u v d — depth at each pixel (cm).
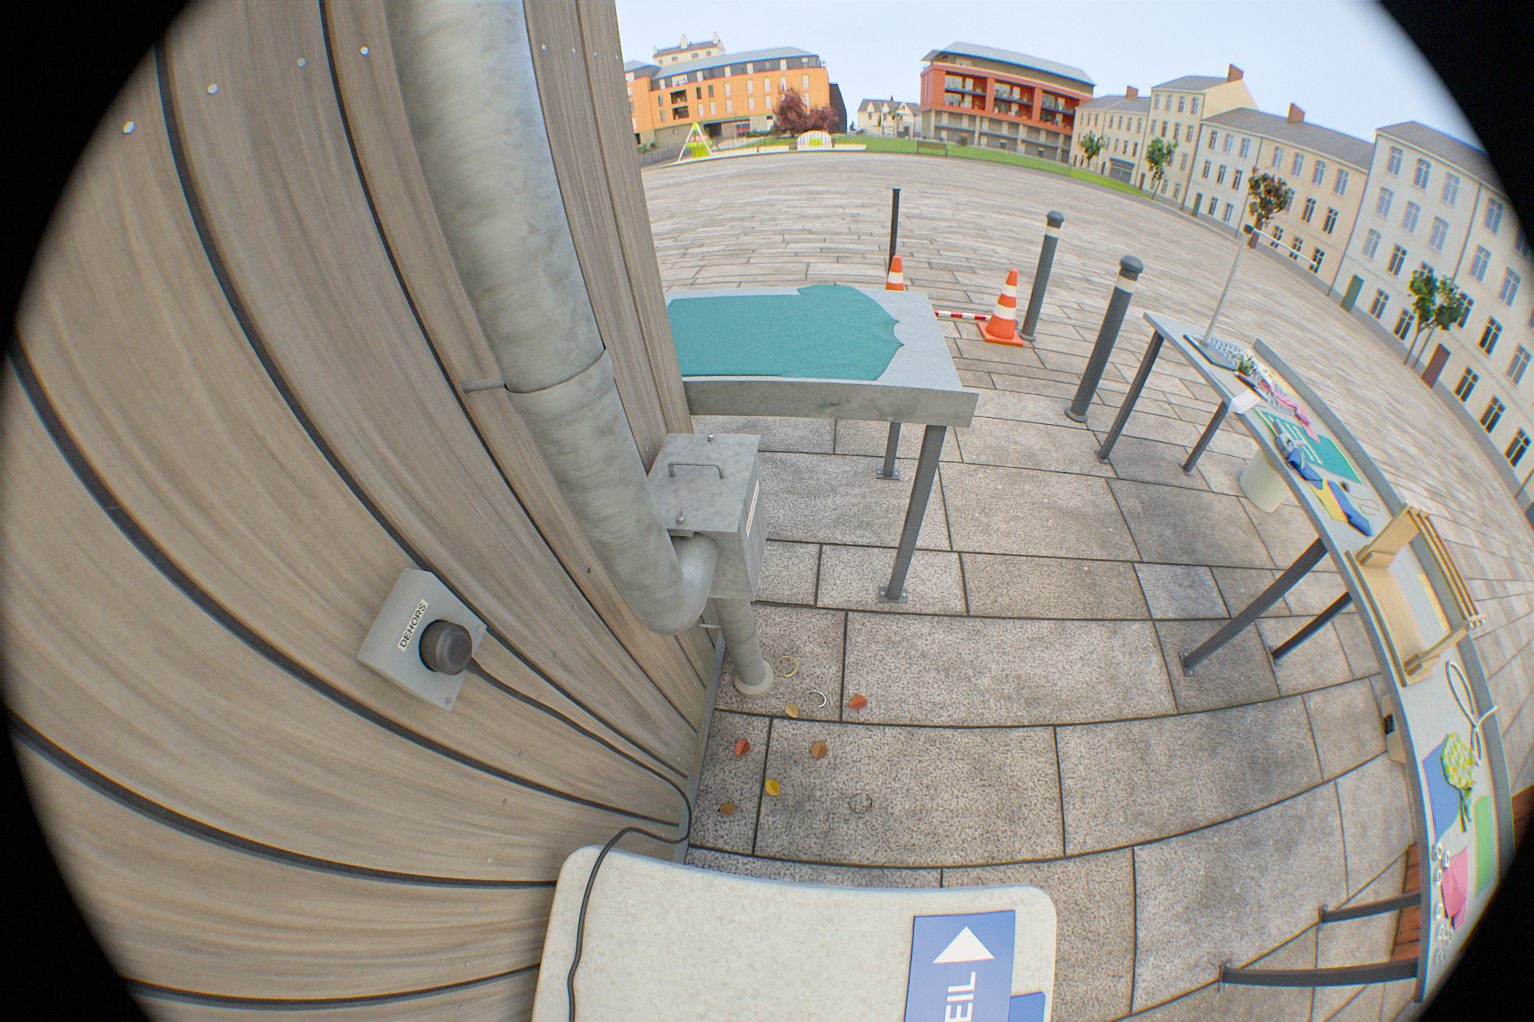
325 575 19.4
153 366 6.0
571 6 24.9
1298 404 96.0
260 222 9.7
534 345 24.3
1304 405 97.0
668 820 86.3
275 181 9.3
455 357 29.5
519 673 41.0
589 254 46.2
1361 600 46.3
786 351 103.6
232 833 8.8
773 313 119.8
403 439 25.6
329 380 18.3
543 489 44.7
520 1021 27.6
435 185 15.4
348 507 21.2
